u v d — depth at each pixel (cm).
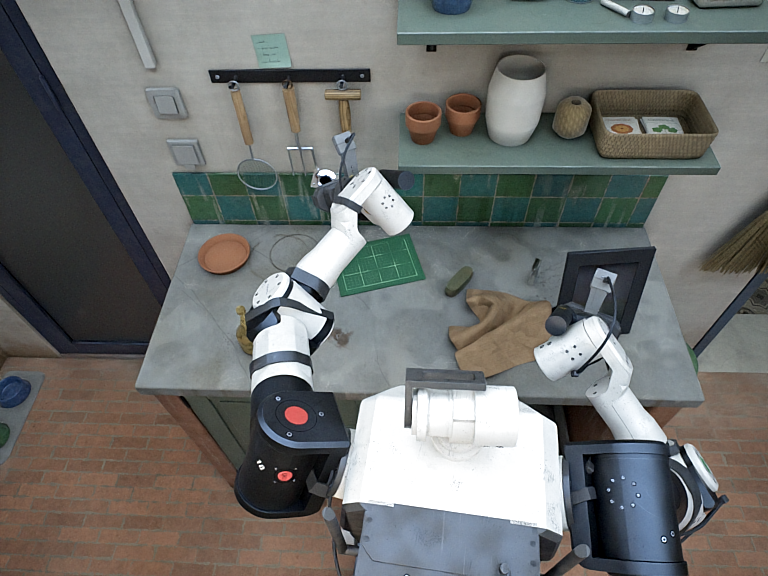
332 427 67.5
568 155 118.3
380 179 94.2
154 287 194.0
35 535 193.2
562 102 117.8
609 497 62.6
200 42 117.7
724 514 190.2
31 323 217.6
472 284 146.2
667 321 137.0
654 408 133.1
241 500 69.8
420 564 57.3
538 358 90.2
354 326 139.1
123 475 205.7
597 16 95.5
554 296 142.9
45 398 226.7
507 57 113.2
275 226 161.9
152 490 201.9
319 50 118.2
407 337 136.6
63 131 139.8
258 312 86.1
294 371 76.1
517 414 55.7
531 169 117.1
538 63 112.6
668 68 118.0
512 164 117.0
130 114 133.6
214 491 201.0
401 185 95.9
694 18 94.1
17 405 224.2
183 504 198.4
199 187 151.2
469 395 57.7
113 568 185.8
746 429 208.9
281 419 65.6
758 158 136.3
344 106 123.8
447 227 159.5
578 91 123.5
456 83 123.2
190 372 132.4
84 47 119.7
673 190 146.1
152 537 191.7
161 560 187.0
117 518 196.0
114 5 111.9
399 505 61.1
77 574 185.0
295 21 113.2
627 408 86.4
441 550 58.1
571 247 153.2
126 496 200.8
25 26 117.3
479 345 129.5
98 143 141.2
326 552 187.0
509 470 63.2
